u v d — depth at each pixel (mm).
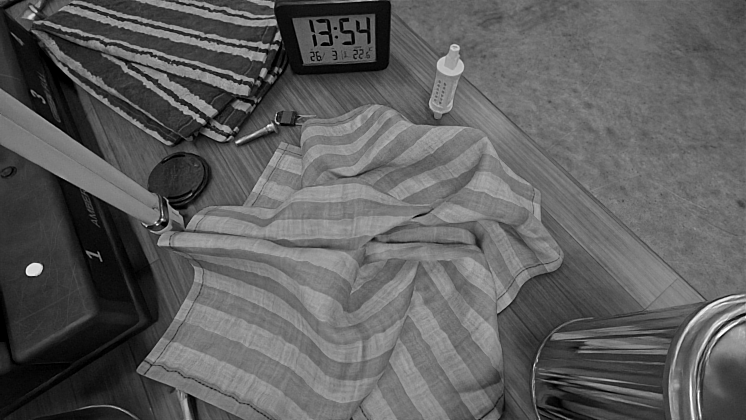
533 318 252
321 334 205
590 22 1729
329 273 210
